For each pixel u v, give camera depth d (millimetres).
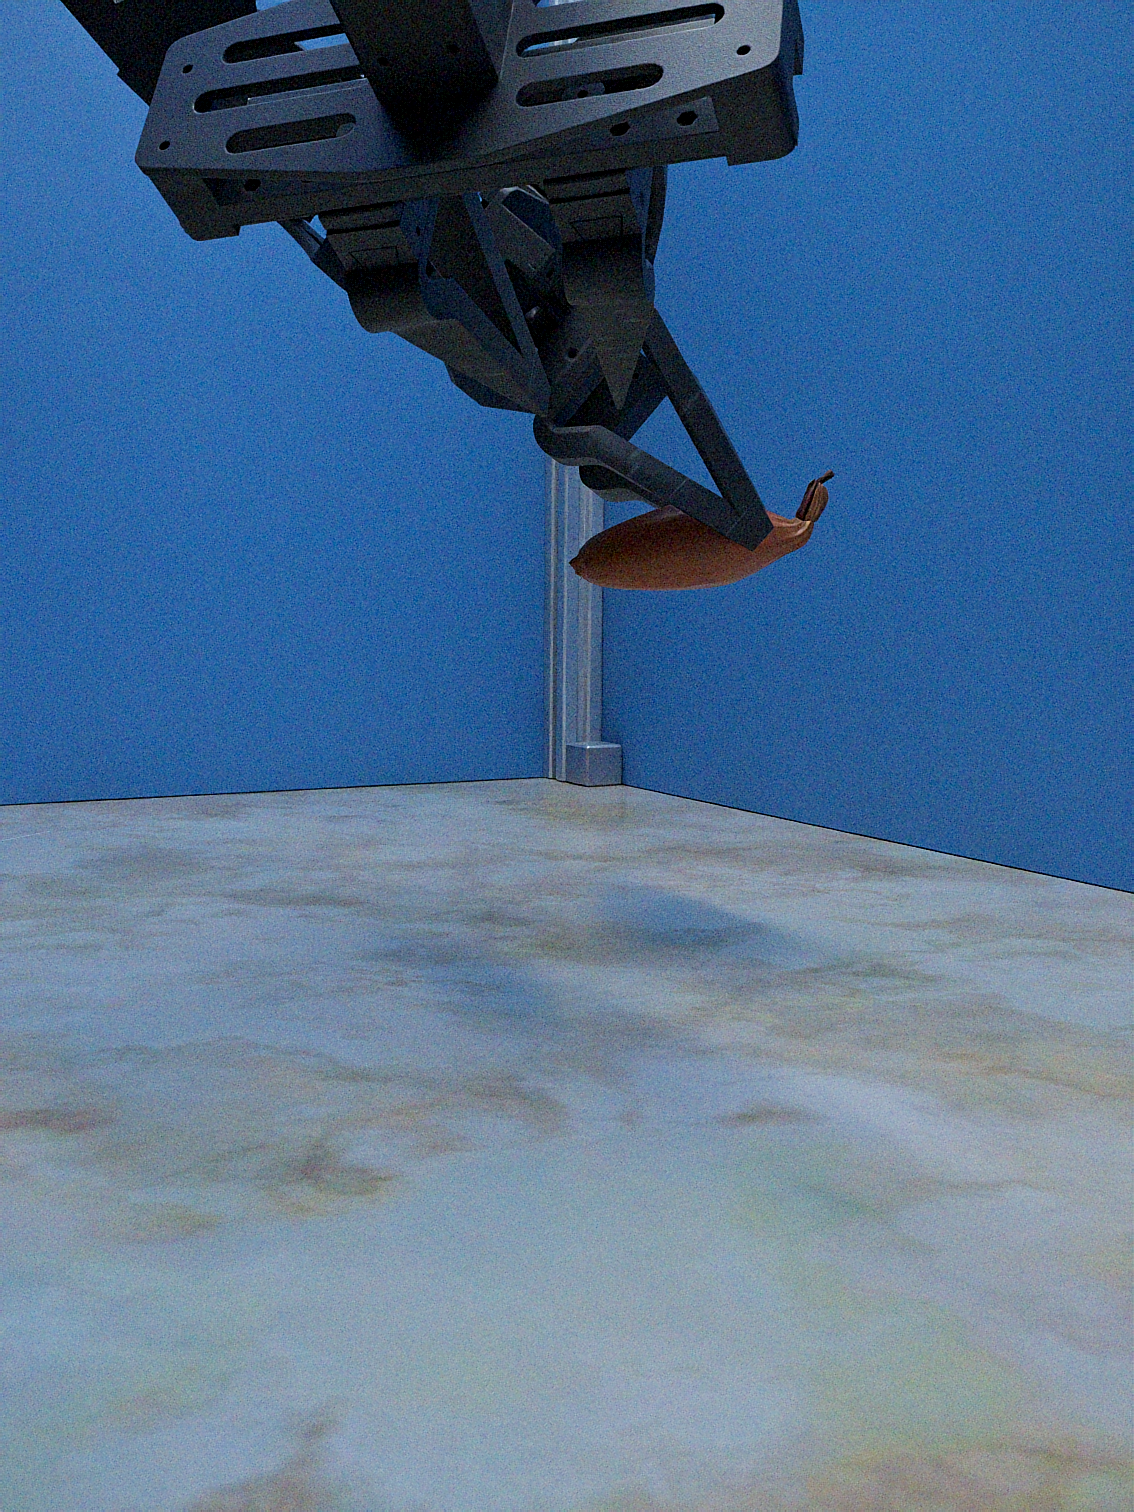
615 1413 220
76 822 804
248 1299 255
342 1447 211
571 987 466
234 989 460
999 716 692
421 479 972
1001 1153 327
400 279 365
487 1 319
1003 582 687
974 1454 210
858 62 762
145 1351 237
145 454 888
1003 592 687
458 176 340
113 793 897
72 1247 275
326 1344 240
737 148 324
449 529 984
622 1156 323
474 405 985
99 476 877
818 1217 292
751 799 868
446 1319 249
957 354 708
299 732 948
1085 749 648
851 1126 343
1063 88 646
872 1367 234
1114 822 636
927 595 732
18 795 871
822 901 606
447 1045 403
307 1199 298
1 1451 209
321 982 469
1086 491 643
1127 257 619
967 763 712
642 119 328
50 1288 259
